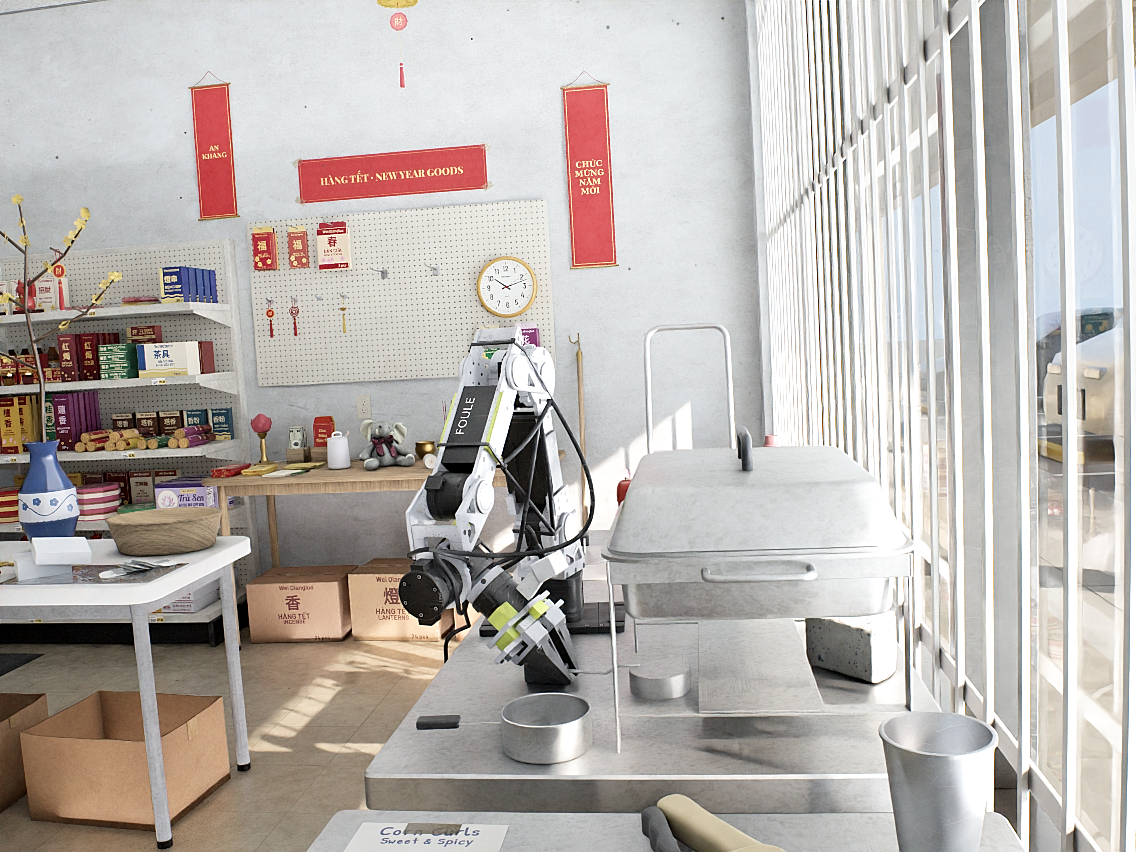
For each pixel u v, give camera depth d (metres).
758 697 0.997
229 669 2.942
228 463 4.662
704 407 4.417
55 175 4.706
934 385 1.344
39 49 4.658
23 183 4.731
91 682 3.862
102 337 4.512
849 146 1.934
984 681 1.125
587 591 1.624
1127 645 0.733
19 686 3.845
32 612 2.498
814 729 1.014
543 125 4.391
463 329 4.500
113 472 4.666
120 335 4.672
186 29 4.556
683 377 4.417
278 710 3.470
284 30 4.498
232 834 2.570
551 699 1.053
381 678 3.759
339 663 3.965
